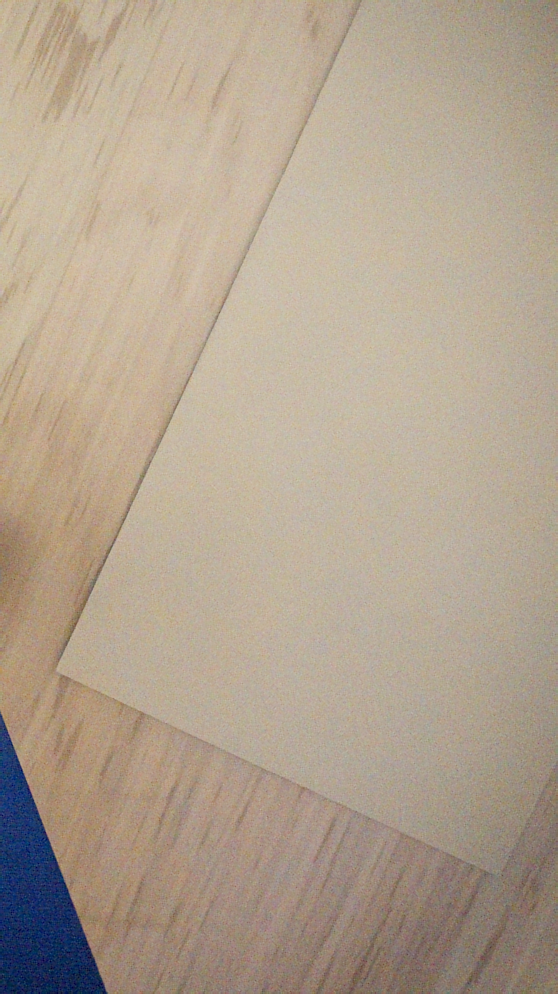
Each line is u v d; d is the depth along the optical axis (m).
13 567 0.380
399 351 0.368
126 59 0.372
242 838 0.378
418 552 0.370
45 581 0.379
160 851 0.380
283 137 0.370
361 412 0.370
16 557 0.380
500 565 0.369
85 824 0.381
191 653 0.376
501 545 0.368
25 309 0.377
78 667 0.379
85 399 0.377
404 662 0.372
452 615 0.370
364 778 0.374
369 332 0.369
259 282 0.371
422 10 0.365
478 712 0.370
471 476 0.368
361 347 0.369
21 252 0.377
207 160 0.372
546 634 0.368
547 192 0.364
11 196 0.376
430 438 0.369
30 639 0.380
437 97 0.365
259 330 0.371
